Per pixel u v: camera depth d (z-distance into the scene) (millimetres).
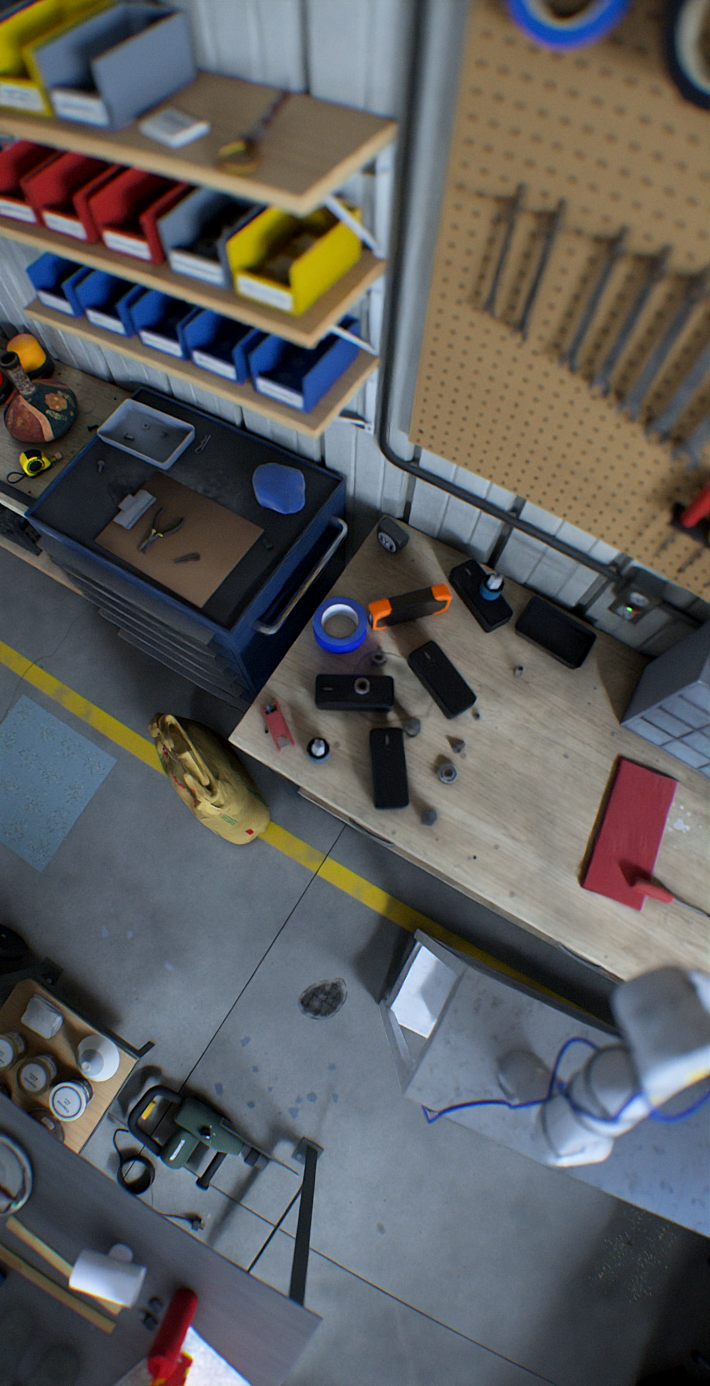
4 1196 1018
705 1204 986
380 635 1248
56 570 2150
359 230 657
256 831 1966
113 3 552
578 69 430
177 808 2042
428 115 550
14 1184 1026
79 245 759
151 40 525
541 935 1769
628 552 970
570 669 1227
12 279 1247
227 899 1957
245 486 1285
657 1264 1604
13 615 2253
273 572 1212
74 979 1878
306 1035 1834
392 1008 1722
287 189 526
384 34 494
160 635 1414
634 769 1159
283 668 1228
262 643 1378
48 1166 1041
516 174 544
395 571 1290
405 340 866
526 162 528
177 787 1590
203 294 720
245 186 536
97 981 1877
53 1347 938
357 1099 1776
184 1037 1830
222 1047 1822
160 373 1312
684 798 1149
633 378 686
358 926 1932
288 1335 954
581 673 1224
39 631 2232
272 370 894
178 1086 1785
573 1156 751
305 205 530
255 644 1338
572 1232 1644
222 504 1272
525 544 1155
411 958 1777
